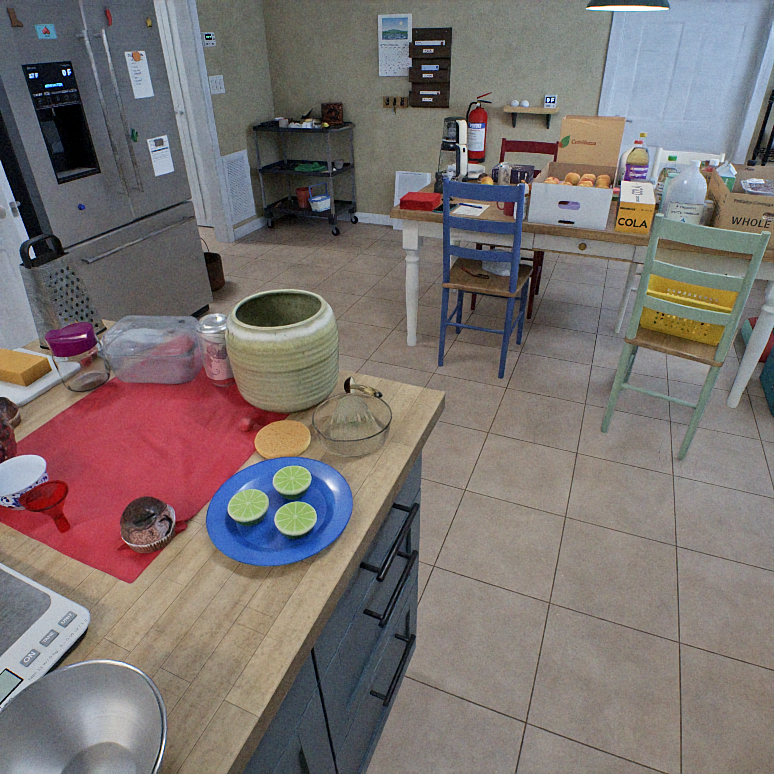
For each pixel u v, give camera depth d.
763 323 2.131
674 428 2.260
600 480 2.005
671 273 1.771
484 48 3.769
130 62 2.355
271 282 3.718
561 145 2.616
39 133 2.045
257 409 0.878
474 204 2.522
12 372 0.922
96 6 2.133
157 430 0.834
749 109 3.326
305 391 0.815
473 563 1.700
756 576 1.619
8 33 1.840
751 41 3.230
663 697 1.323
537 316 3.193
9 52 1.861
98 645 0.531
